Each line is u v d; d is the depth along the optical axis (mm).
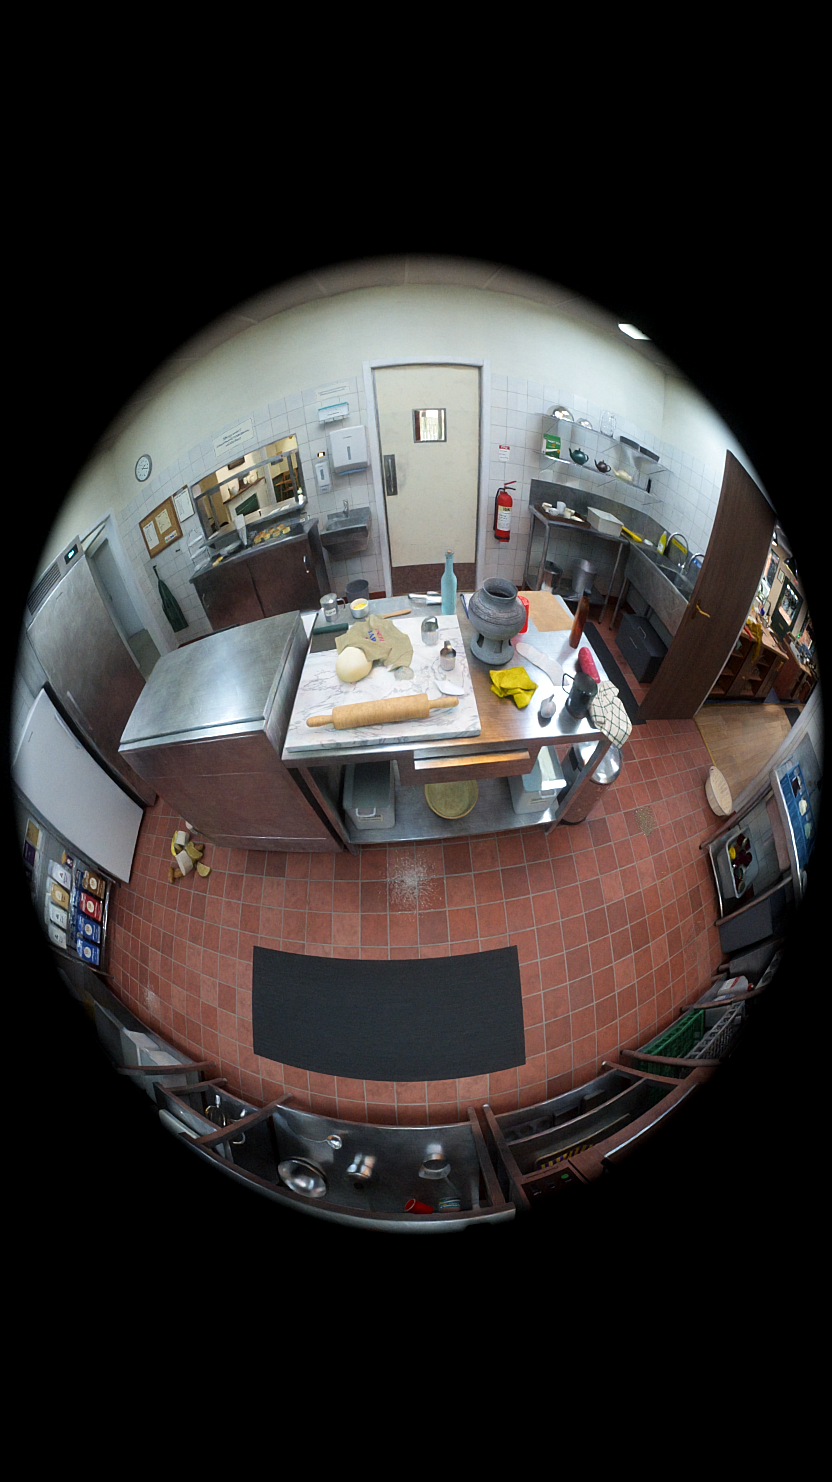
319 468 1782
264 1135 542
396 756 856
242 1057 915
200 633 2819
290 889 1484
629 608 2718
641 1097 400
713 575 921
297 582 2298
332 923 1391
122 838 1380
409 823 1461
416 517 2324
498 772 966
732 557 764
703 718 1911
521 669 972
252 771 898
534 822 1413
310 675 983
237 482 3249
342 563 2551
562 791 1483
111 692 1259
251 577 2171
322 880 1516
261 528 2138
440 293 678
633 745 1830
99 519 990
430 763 865
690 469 1053
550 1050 942
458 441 1797
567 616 1148
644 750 1799
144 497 1389
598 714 828
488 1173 322
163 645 2533
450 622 1089
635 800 1609
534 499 2086
